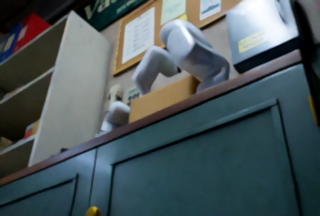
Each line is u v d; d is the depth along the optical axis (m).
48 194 0.923
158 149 0.746
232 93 0.692
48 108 1.511
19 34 2.283
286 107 0.600
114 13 2.191
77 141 1.578
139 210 0.697
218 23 1.536
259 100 0.643
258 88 0.657
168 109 0.786
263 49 1.186
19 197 0.997
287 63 0.642
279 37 1.168
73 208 0.830
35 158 1.373
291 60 0.640
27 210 0.949
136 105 1.258
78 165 0.901
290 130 0.575
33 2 3.519
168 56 1.389
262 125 0.613
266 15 1.255
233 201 0.577
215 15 1.556
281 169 0.552
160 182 0.698
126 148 0.814
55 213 0.864
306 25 1.228
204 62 1.017
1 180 1.125
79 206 0.819
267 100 0.632
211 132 0.677
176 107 0.773
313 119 0.559
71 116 1.602
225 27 1.493
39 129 1.443
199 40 1.114
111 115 1.362
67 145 1.524
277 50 1.177
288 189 0.525
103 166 0.835
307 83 0.598
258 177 0.570
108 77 1.900
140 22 1.944
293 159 0.548
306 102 0.581
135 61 1.775
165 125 0.768
